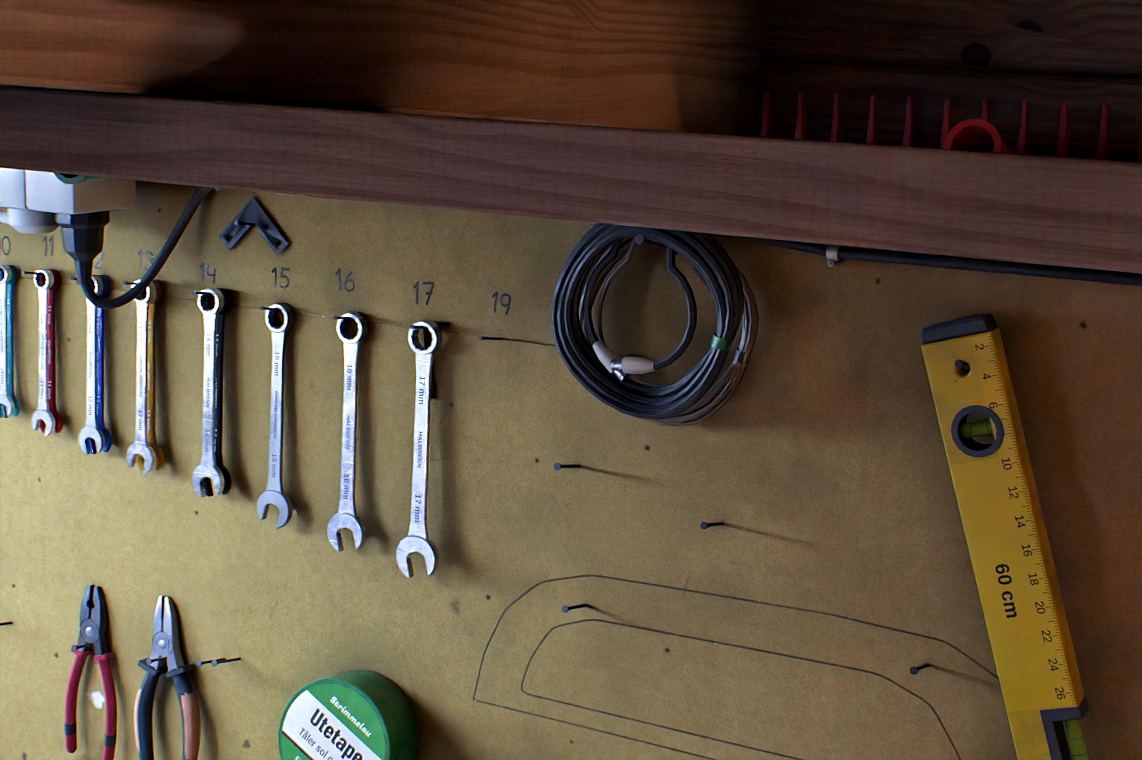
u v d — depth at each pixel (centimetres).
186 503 152.5
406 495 142.1
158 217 148.8
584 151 64.9
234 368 147.8
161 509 153.8
